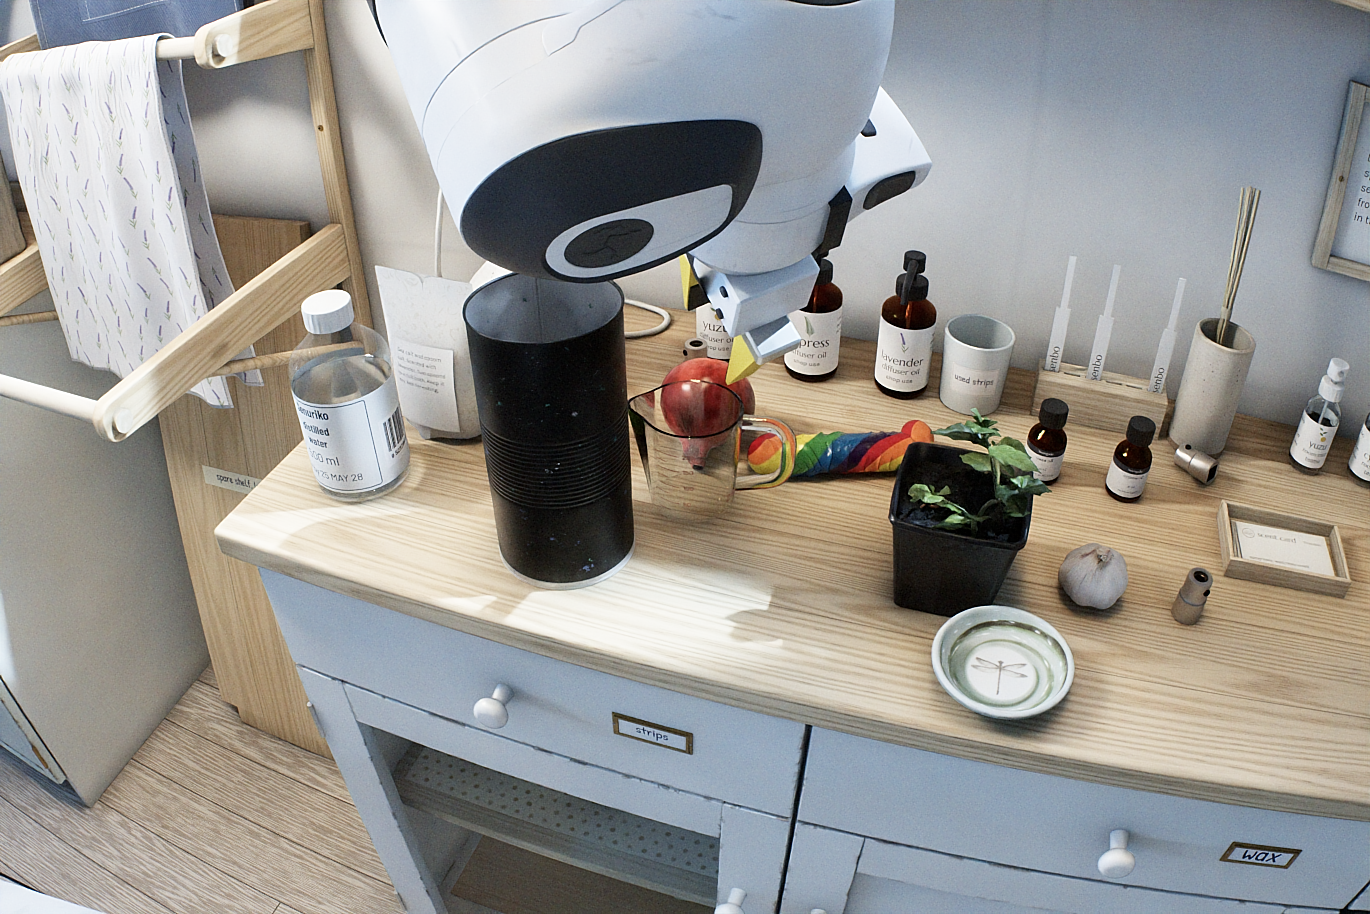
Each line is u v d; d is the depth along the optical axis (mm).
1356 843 526
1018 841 642
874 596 680
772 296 484
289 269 1021
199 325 914
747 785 709
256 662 1498
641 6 303
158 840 1383
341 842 1405
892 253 905
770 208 400
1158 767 538
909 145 447
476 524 758
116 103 903
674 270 1004
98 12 944
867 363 926
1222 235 763
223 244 1174
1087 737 564
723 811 741
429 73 336
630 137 315
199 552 1440
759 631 659
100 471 1381
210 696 1642
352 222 1108
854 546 723
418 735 845
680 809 761
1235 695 575
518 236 333
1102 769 553
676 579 703
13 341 1173
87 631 1393
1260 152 706
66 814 1406
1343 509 718
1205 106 707
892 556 712
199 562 1450
